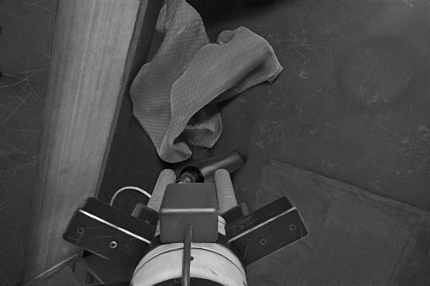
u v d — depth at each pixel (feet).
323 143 1.073
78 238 0.500
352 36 0.959
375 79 0.950
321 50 1.016
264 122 1.176
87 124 1.419
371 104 0.969
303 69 1.059
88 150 1.521
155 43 1.380
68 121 1.314
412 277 1.007
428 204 0.942
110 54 1.310
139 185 1.628
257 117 1.187
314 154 1.098
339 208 1.084
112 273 1.704
